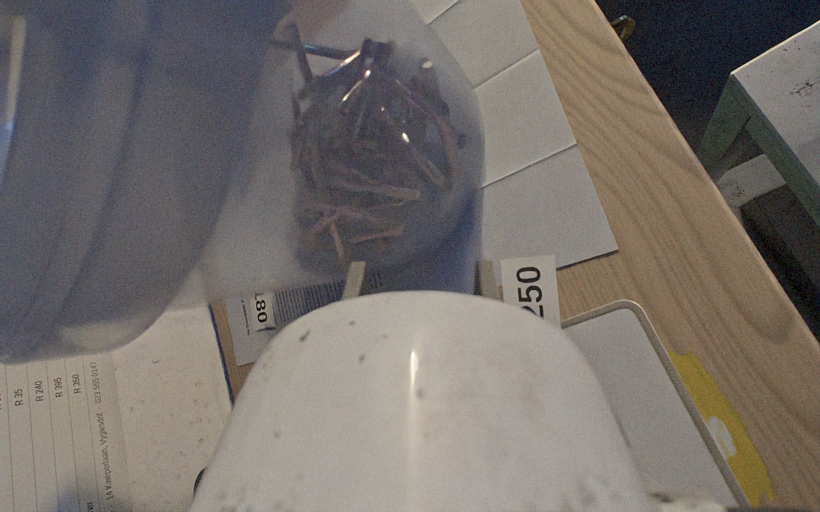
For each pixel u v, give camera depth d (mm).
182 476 316
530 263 211
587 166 198
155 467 304
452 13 241
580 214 199
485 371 57
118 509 273
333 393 56
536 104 212
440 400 53
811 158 213
